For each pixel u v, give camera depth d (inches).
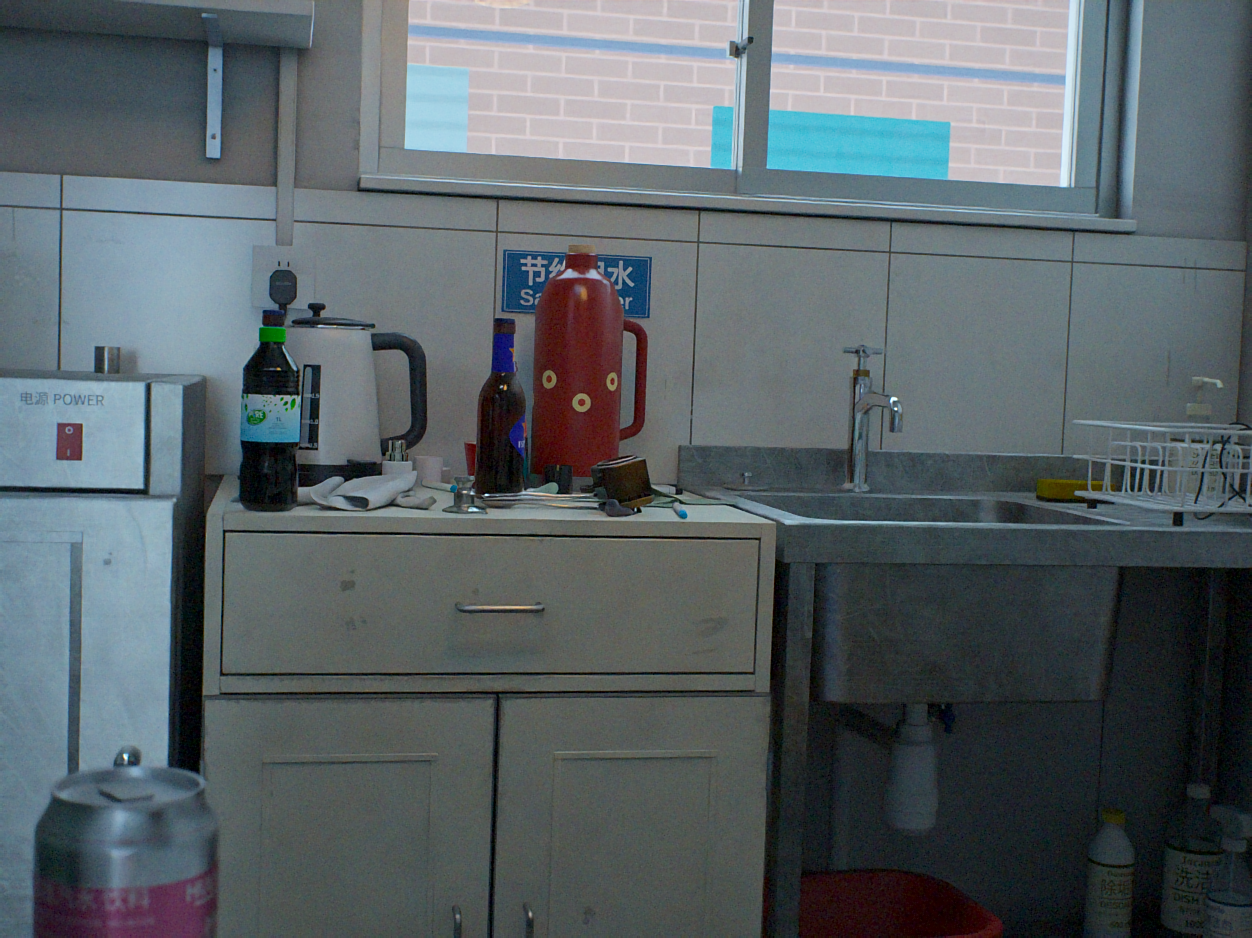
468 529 72.21
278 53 90.92
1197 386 98.09
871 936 93.50
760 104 98.89
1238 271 103.25
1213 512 85.65
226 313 91.01
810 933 92.61
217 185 90.45
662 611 74.24
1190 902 96.11
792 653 77.04
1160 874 105.41
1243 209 103.37
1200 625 102.80
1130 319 101.99
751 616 75.10
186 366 90.78
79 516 68.30
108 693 69.02
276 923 70.99
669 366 96.29
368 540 71.36
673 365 96.33
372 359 86.10
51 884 22.98
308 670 71.22
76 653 68.59
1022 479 100.51
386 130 95.94
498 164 97.39
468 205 93.29
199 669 88.78
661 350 96.12
